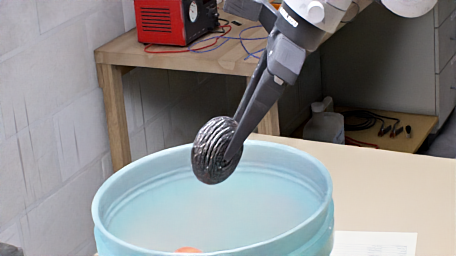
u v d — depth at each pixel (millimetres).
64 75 2603
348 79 4192
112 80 2713
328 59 4208
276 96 1053
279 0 2845
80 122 2688
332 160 1920
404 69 4039
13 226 2459
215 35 2712
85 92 2700
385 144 3812
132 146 2943
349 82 4195
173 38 2625
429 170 1830
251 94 1137
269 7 1063
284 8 1055
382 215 1683
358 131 3962
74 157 2677
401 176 1819
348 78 4190
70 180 2672
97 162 2782
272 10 1063
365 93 4173
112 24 2787
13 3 2380
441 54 3980
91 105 2729
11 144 2425
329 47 4186
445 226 1620
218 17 2884
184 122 3218
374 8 4013
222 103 3451
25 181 2490
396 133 3874
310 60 4149
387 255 1552
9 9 2368
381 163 1883
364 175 1841
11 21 2380
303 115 4130
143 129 2992
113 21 2790
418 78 4020
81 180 2717
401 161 1881
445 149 4110
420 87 4029
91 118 2735
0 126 2381
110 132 2783
